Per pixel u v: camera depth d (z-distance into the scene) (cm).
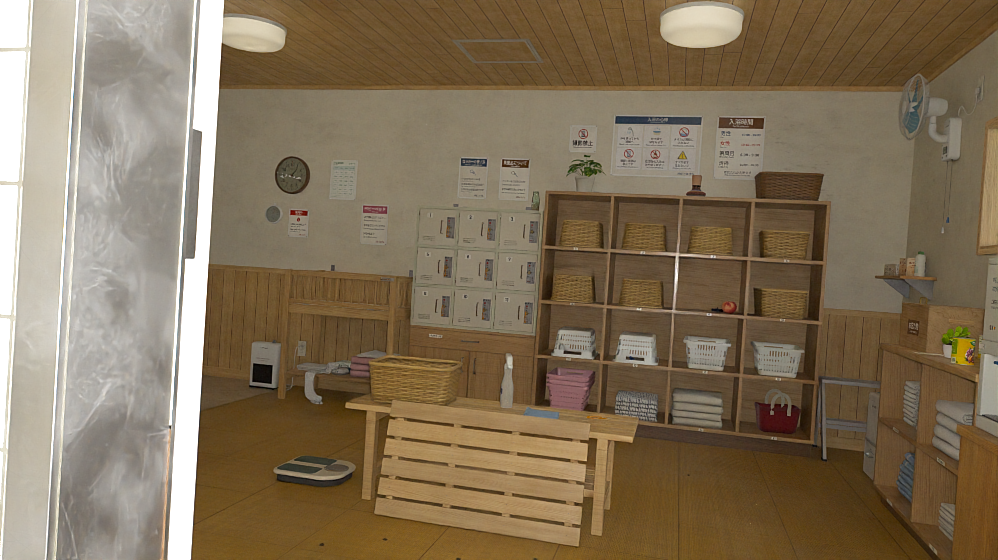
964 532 241.2
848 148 480.4
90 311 54.9
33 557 52.7
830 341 482.9
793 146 488.8
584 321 522.6
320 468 340.2
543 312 499.2
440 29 417.0
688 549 284.2
